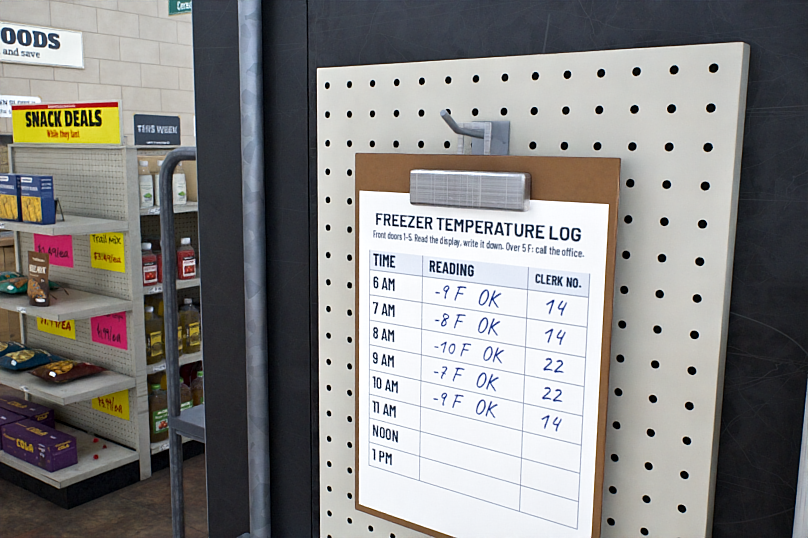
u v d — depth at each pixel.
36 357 3.736
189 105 7.296
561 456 0.580
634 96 0.544
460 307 0.615
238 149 0.807
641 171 0.548
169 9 5.923
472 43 0.635
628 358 0.570
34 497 3.514
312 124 0.745
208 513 0.911
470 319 0.611
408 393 0.656
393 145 0.668
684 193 0.532
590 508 0.572
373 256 0.660
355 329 0.682
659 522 0.572
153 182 3.757
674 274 0.543
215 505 0.902
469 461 0.629
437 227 0.619
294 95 0.753
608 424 0.586
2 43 5.837
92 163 3.631
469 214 0.600
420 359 0.645
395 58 0.680
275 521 0.845
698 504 0.554
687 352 0.545
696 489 0.553
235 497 0.879
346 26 0.707
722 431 0.558
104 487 3.537
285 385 0.810
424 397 0.647
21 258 4.100
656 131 0.538
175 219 4.291
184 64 7.203
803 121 0.504
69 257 3.837
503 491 0.614
